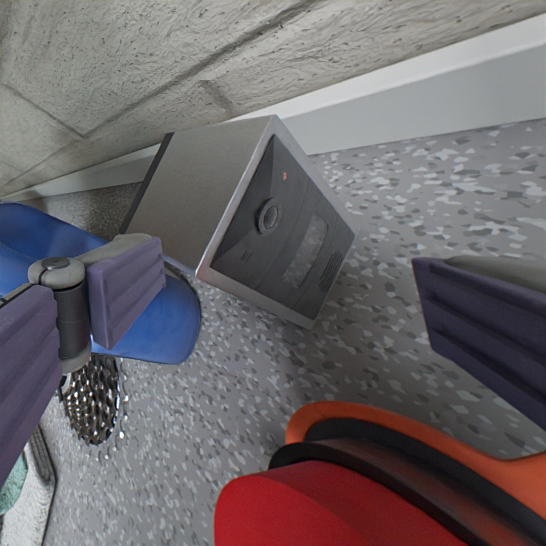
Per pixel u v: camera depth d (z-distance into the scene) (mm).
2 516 193
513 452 62
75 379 177
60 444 195
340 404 65
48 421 219
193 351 138
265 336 114
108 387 170
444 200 87
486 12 69
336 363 92
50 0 114
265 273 74
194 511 109
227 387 118
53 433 207
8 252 97
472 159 86
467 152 87
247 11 89
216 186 68
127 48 123
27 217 146
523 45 65
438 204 88
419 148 97
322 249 86
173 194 82
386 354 84
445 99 82
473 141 87
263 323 116
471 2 68
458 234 82
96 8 109
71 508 162
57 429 205
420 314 81
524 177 76
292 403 97
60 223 158
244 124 69
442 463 51
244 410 109
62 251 147
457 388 71
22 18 129
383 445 54
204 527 104
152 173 97
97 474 156
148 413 145
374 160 107
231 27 96
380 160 106
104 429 161
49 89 180
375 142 107
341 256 94
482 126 86
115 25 113
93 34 122
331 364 93
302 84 107
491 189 80
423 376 76
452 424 69
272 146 64
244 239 65
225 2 89
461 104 82
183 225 72
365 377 85
